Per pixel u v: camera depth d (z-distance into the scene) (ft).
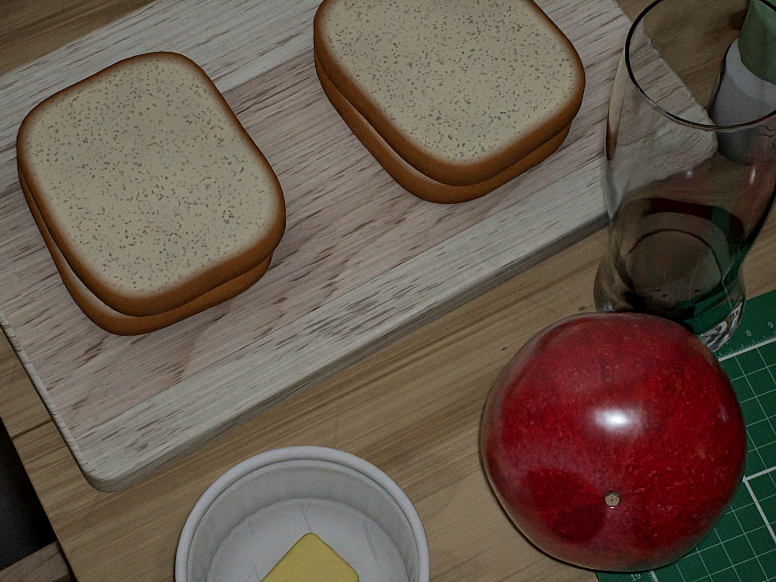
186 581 2.202
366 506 2.340
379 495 2.283
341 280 2.476
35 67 2.622
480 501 2.403
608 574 2.349
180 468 2.423
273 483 2.322
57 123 2.481
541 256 2.524
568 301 2.529
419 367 2.486
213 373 2.417
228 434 2.444
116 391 2.405
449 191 2.488
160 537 2.382
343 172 2.548
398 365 2.487
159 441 2.375
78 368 2.420
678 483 2.132
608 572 2.351
